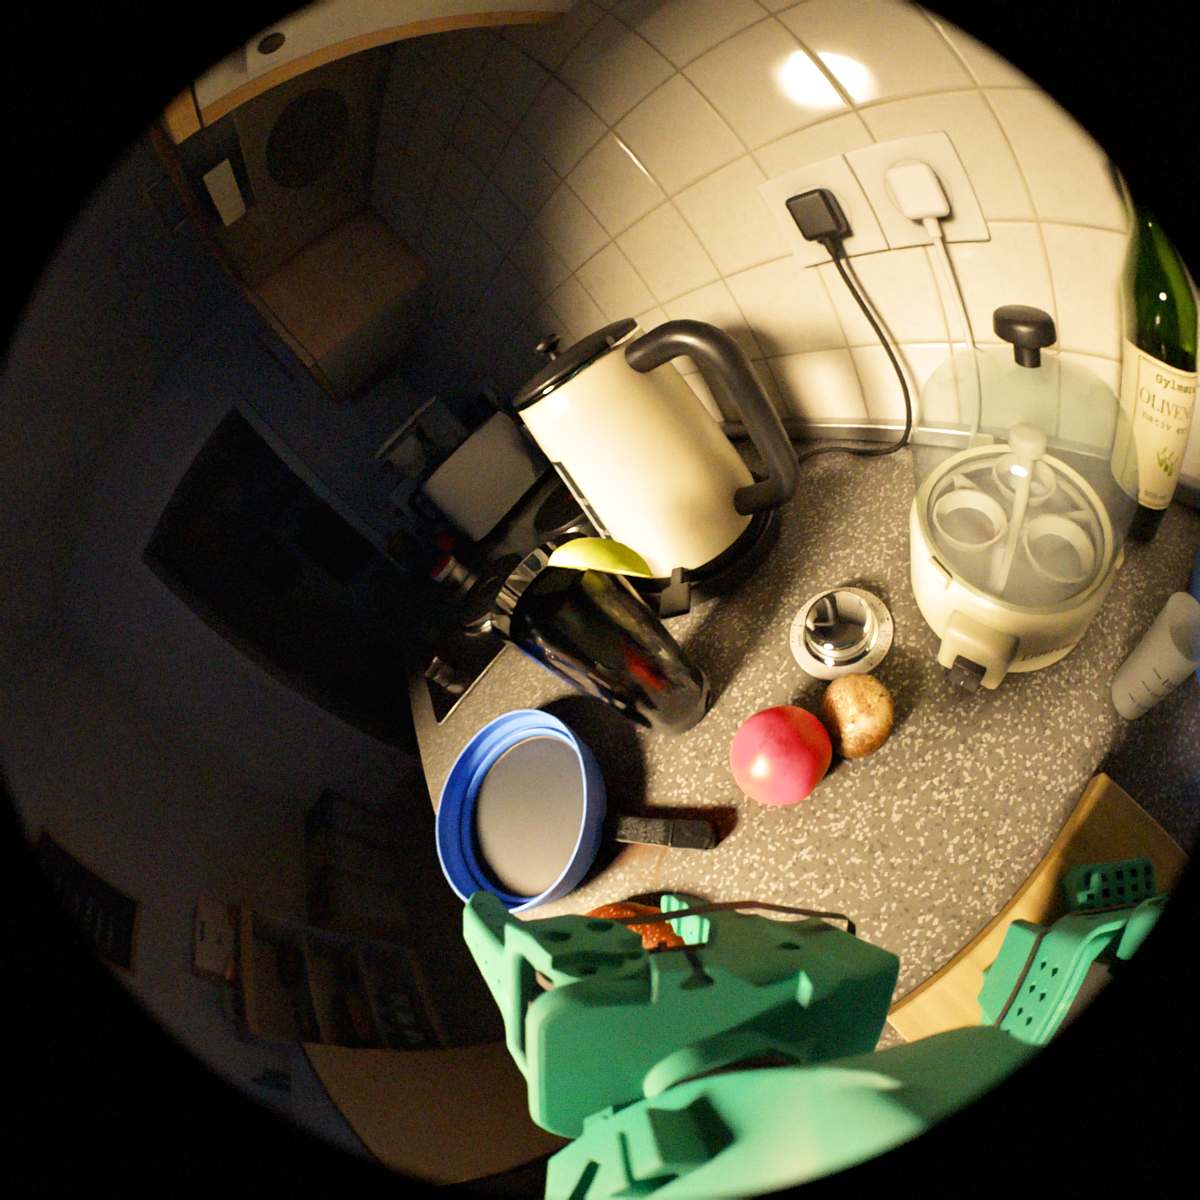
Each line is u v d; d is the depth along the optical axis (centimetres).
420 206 36.8
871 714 14.8
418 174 29.5
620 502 27.2
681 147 16.7
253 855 86.6
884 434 28.6
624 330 20.7
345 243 40.9
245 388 96.2
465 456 69.5
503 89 13.8
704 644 28.5
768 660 24.2
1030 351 6.2
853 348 25.3
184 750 92.3
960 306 13.6
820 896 12.1
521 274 43.7
